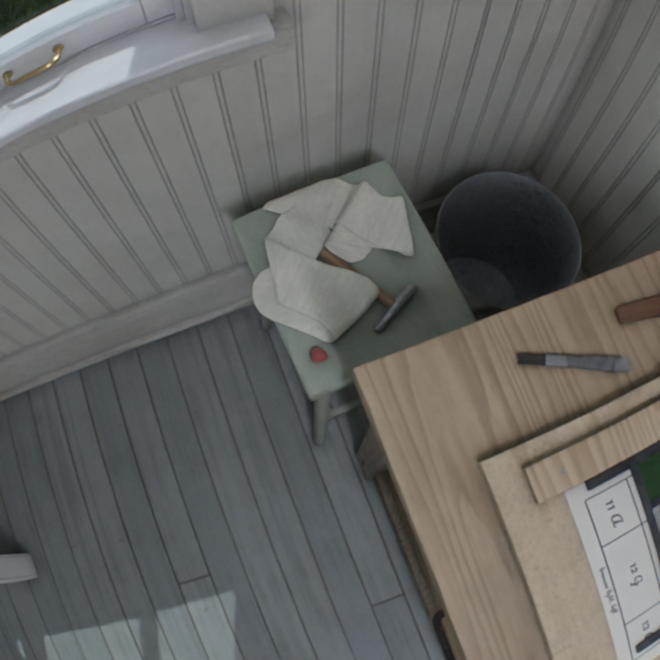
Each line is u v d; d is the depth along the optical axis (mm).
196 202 1110
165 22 692
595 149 1189
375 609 1396
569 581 592
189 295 1442
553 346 684
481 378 674
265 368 1563
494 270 1630
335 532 1450
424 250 999
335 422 1524
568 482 612
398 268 990
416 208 1476
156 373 1560
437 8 814
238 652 1364
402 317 968
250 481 1485
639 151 1037
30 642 1348
